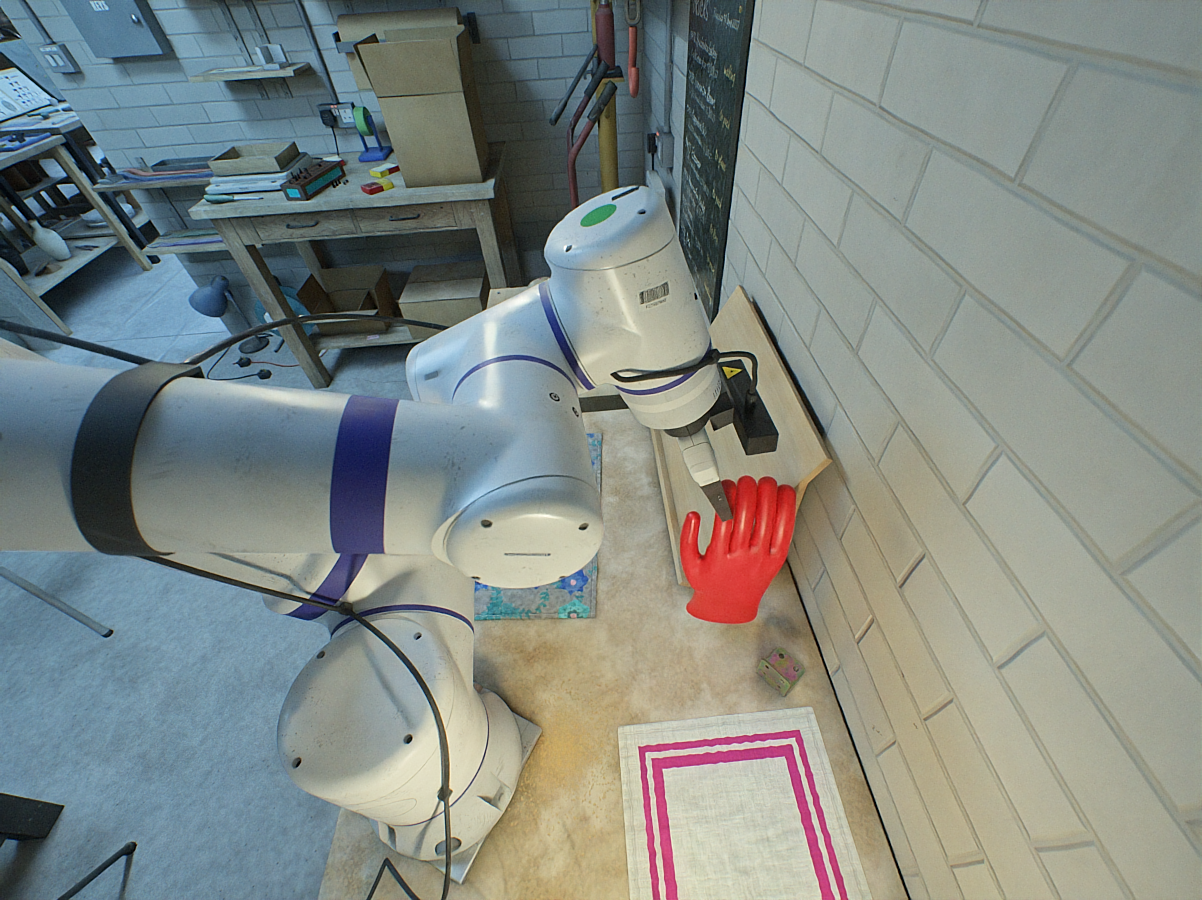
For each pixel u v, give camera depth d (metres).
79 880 1.222
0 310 2.722
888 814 0.609
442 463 0.283
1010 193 0.360
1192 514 0.264
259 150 2.108
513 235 2.561
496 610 0.829
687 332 0.405
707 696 0.727
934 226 0.441
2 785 1.371
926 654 0.505
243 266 2.070
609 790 0.652
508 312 0.399
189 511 0.246
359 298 2.629
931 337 0.457
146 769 1.383
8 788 1.365
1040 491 0.356
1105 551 0.312
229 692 1.517
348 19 1.877
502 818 0.637
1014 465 0.377
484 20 2.017
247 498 0.252
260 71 1.936
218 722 1.459
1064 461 0.335
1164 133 0.262
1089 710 0.332
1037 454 0.356
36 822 1.264
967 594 0.439
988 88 0.371
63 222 3.935
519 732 0.688
